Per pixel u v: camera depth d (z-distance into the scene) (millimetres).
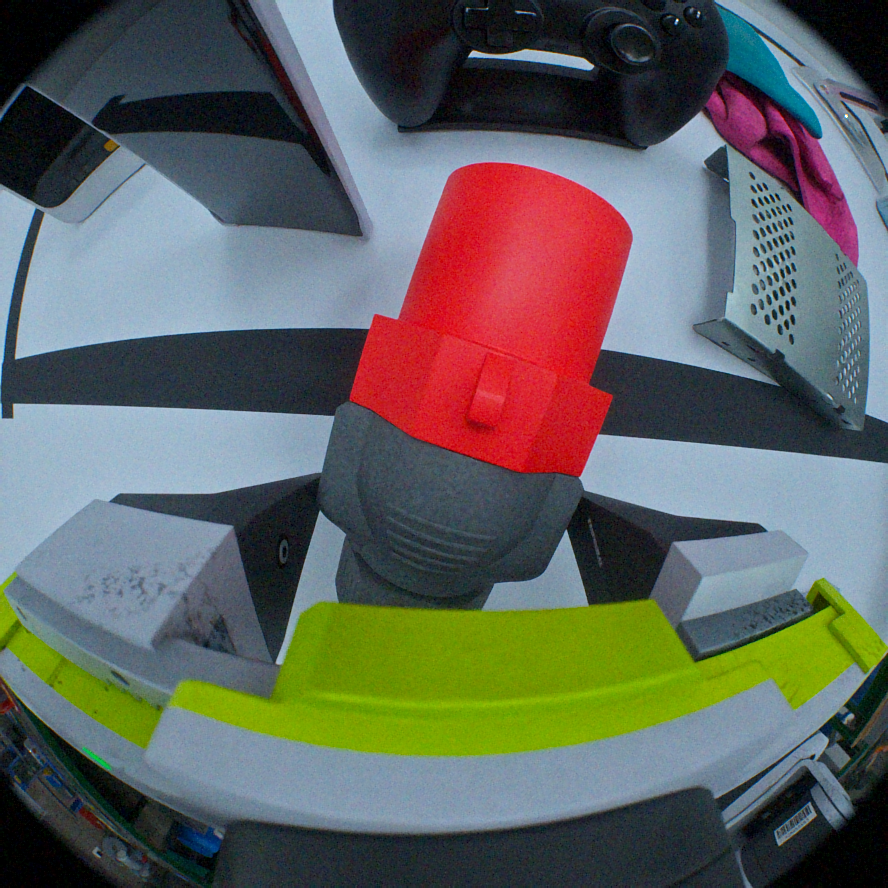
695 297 141
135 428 148
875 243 126
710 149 128
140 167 129
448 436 81
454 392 79
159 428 148
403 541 92
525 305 77
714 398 146
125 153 109
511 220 73
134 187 131
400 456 88
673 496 151
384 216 138
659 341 143
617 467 150
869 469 151
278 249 139
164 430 148
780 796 66
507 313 78
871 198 117
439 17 62
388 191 136
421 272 89
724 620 51
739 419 147
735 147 127
